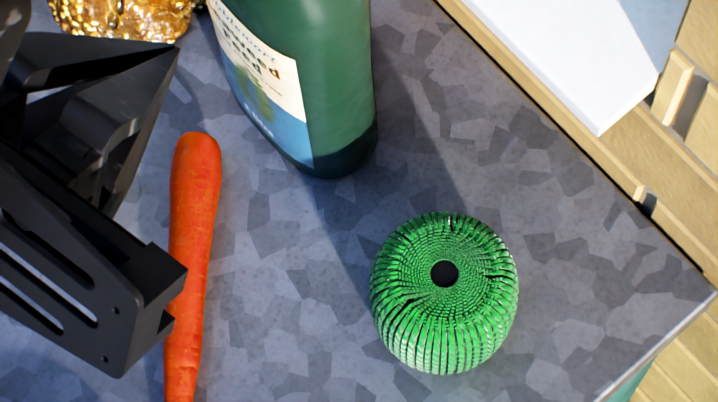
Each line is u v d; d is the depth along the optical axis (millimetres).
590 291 794
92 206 461
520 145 824
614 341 785
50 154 465
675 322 787
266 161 827
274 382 785
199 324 780
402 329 724
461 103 834
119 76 499
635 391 1067
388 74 842
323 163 794
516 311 792
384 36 850
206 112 839
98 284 439
